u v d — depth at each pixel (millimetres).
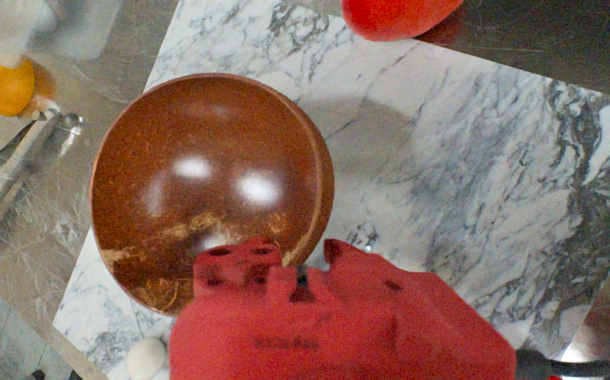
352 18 154
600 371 79
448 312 66
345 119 189
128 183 180
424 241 171
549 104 156
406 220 175
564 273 150
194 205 201
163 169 193
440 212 169
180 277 175
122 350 236
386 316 53
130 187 182
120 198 177
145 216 186
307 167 173
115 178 173
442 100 172
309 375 53
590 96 151
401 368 55
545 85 157
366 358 54
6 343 1491
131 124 166
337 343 53
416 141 175
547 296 152
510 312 157
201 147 196
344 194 187
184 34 232
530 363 79
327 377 52
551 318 151
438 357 54
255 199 199
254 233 192
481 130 165
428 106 174
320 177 120
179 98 165
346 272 66
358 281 61
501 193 161
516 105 160
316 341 53
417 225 173
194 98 168
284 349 53
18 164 272
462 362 55
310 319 53
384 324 53
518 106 160
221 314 52
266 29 210
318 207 120
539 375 78
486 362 55
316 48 198
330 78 194
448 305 69
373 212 181
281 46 206
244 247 78
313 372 53
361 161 185
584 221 149
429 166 172
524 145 158
